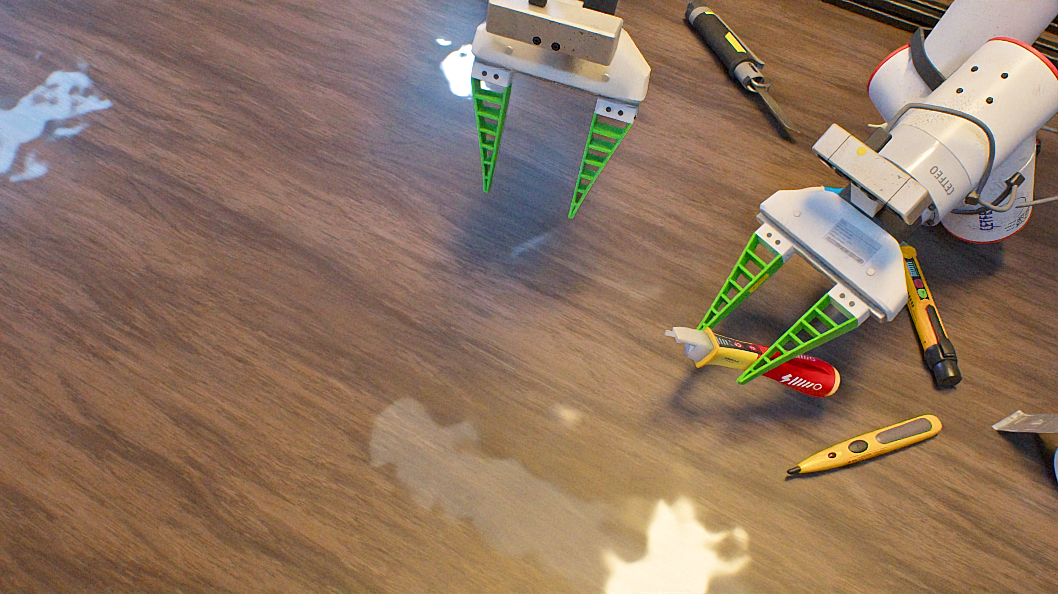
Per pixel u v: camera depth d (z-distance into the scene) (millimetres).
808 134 997
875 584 715
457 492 753
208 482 754
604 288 874
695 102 1022
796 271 889
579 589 709
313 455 769
